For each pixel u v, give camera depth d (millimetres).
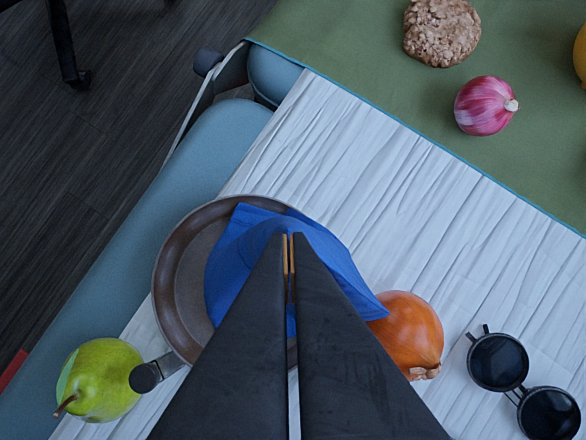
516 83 481
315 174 471
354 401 107
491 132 440
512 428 430
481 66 485
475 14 474
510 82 482
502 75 483
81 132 1327
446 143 472
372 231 460
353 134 478
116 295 459
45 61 1364
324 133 479
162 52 1361
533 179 465
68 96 1345
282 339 124
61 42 1262
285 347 124
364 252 458
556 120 474
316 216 464
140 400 439
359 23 495
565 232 457
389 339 370
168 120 1328
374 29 494
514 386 417
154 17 1379
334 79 485
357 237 460
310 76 487
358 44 491
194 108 506
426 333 371
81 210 1291
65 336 454
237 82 558
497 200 464
